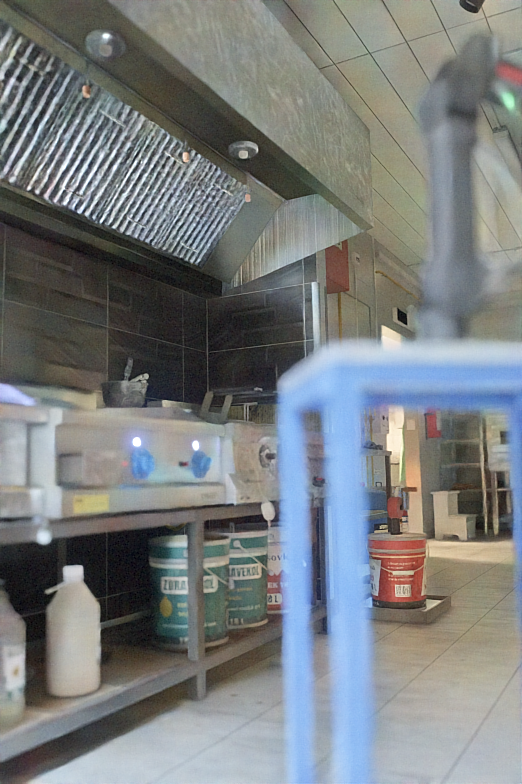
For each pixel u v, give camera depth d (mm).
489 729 1922
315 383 810
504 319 8675
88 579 2995
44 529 1661
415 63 3781
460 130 923
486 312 8789
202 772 1684
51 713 1755
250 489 2537
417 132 4562
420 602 3437
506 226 6356
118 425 1980
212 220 3484
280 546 2996
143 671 2116
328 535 3548
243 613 2700
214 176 3320
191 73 2139
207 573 2428
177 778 1652
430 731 1921
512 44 3617
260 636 2617
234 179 3413
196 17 2171
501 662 2599
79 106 2563
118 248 3165
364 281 6318
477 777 1618
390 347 739
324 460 3149
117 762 1752
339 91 4052
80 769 1711
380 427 6158
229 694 2295
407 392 1020
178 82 2619
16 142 2490
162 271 3449
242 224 3671
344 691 690
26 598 2693
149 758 1775
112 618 3110
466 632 3104
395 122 4426
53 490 1781
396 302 7113
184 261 3516
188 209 3321
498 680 2375
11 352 2720
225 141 3096
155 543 2459
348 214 3342
